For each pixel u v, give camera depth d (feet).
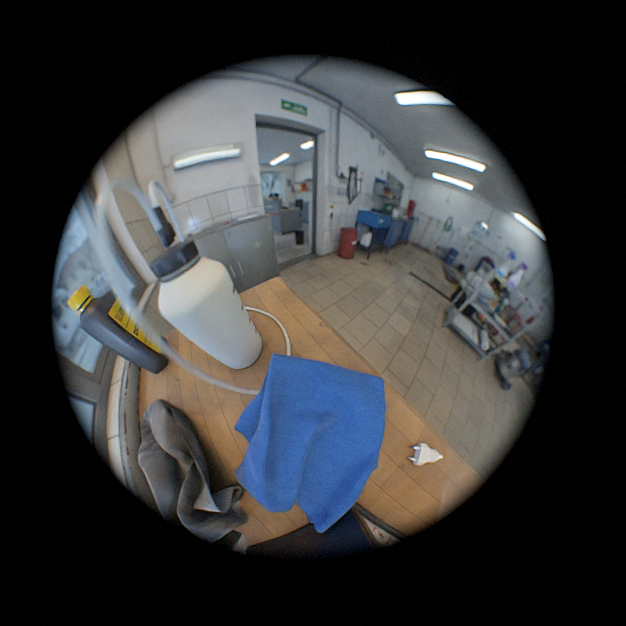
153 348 0.502
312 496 0.189
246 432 0.390
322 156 3.421
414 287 5.353
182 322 0.281
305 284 5.429
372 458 0.262
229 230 2.650
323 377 0.559
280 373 0.541
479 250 5.155
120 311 0.307
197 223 2.811
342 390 0.483
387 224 6.199
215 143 1.442
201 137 1.081
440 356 2.774
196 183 2.004
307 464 0.313
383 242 7.498
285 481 0.230
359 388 0.489
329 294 4.958
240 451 0.339
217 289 0.335
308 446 0.328
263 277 4.270
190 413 0.418
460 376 2.105
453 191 4.669
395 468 0.235
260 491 0.171
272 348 0.736
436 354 2.856
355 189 5.144
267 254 3.813
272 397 0.448
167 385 0.491
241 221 2.690
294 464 0.282
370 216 5.628
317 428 0.379
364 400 0.437
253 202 3.492
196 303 0.282
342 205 5.705
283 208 9.491
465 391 1.721
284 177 12.263
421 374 2.551
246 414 0.422
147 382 0.457
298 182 11.957
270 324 0.859
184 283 0.263
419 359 2.872
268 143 5.075
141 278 1.557
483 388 1.436
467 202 4.074
